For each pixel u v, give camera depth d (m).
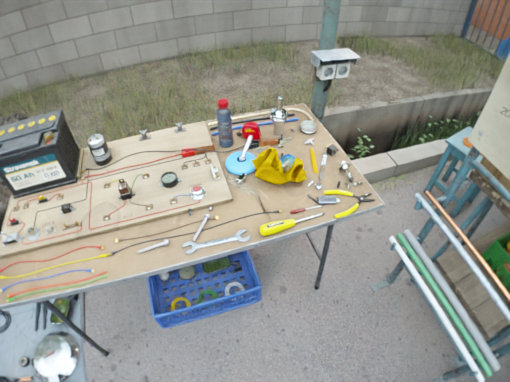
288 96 2.460
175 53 2.970
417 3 3.362
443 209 0.952
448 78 2.879
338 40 3.426
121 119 2.247
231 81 2.638
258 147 1.073
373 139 2.660
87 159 1.012
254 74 2.730
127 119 2.240
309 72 2.782
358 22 3.353
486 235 1.376
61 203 0.871
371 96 2.504
